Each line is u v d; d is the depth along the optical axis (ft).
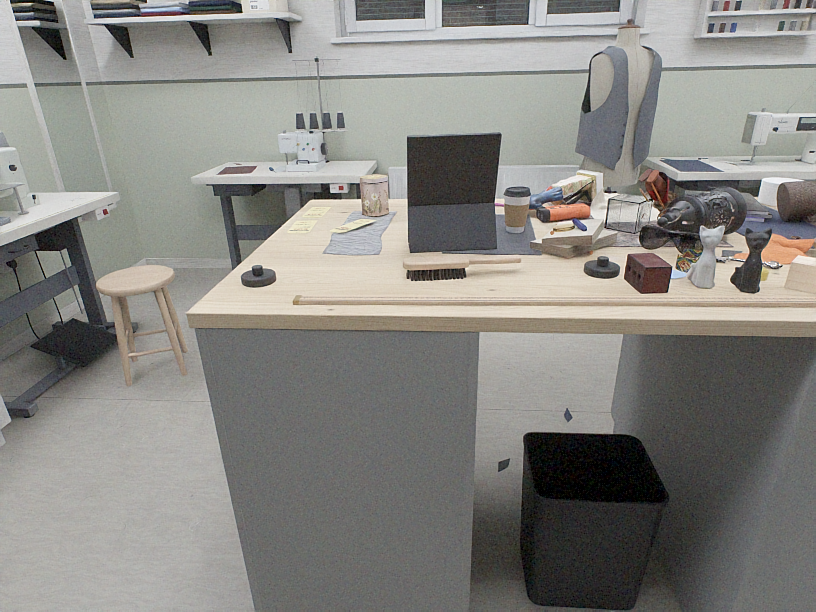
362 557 3.644
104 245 11.028
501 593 4.501
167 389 7.588
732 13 9.317
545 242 3.682
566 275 3.339
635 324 2.756
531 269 3.455
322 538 3.598
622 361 5.857
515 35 9.860
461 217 3.845
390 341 2.917
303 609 3.923
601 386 7.401
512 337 8.825
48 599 4.547
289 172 9.880
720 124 10.305
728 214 3.809
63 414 7.076
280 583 3.823
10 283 8.675
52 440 6.567
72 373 8.067
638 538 3.947
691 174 8.930
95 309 9.132
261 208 11.750
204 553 4.951
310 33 10.208
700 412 4.036
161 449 6.359
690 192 5.043
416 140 3.531
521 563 4.771
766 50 9.727
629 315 2.778
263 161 11.310
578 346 8.486
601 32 9.730
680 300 2.877
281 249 3.981
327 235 4.301
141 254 12.356
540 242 3.783
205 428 6.721
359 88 10.551
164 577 4.722
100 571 4.795
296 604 3.906
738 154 10.506
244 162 11.180
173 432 6.660
